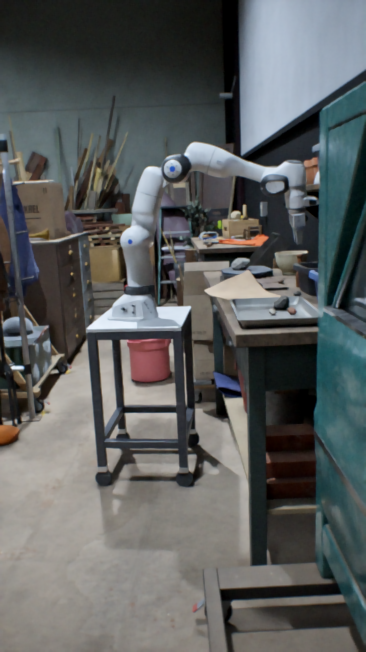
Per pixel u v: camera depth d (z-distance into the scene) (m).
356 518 1.096
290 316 1.745
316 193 2.794
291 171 2.128
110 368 4.097
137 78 6.658
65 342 4.139
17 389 3.261
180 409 2.245
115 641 1.512
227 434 2.833
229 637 1.507
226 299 2.092
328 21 2.581
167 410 2.683
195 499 2.222
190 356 2.609
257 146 4.696
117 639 1.518
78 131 6.714
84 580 1.766
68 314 4.211
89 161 6.852
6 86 6.647
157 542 1.949
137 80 6.662
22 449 2.764
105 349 4.658
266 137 4.311
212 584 1.505
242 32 5.318
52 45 6.560
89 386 3.702
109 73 6.639
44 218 4.125
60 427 3.023
